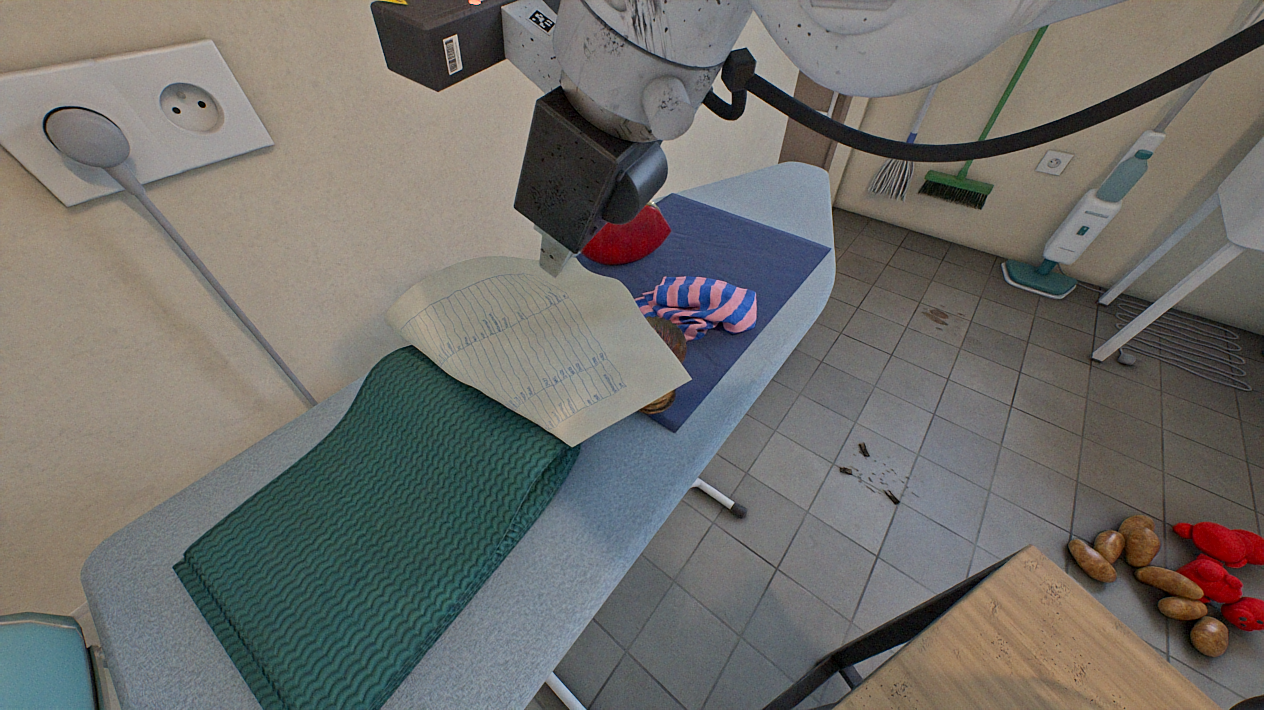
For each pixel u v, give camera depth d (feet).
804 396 5.113
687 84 0.591
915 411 4.935
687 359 1.667
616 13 0.519
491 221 2.224
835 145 7.367
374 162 1.672
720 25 0.530
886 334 5.790
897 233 7.463
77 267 1.207
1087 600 1.436
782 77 4.076
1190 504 4.141
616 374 1.251
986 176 6.466
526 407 1.227
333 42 1.417
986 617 1.408
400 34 0.590
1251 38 0.427
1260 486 4.249
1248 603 3.350
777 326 1.795
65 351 1.261
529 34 0.673
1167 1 4.661
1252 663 3.301
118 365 1.363
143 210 1.255
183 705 0.985
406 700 0.982
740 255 2.133
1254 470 4.364
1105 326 5.806
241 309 1.550
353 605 1.061
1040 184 6.140
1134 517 3.901
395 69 0.638
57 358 1.255
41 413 1.280
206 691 1.002
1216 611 3.537
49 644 1.026
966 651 1.347
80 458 1.393
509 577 1.155
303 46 1.365
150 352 1.409
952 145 0.593
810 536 4.008
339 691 0.951
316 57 1.401
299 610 1.059
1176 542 3.908
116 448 1.453
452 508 1.184
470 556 1.116
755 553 3.916
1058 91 5.525
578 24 0.558
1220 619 3.499
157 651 1.058
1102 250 6.131
